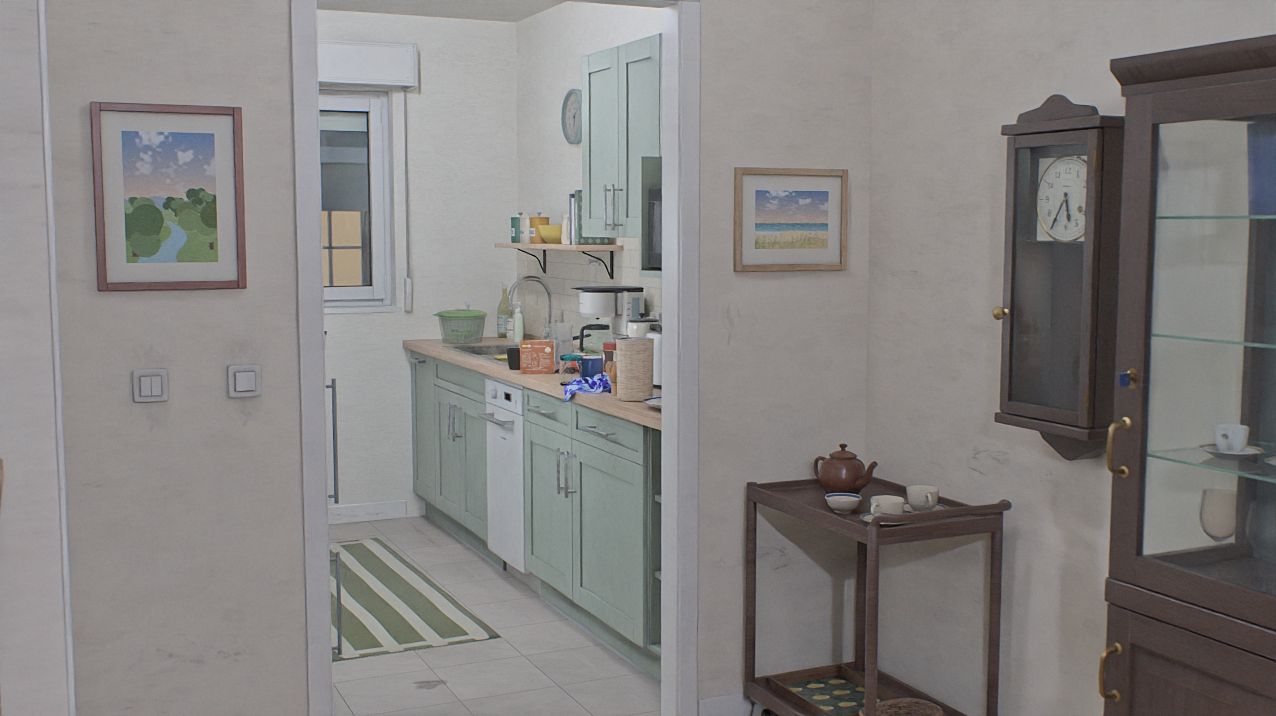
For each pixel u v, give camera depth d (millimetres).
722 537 3876
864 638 4025
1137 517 2530
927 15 3694
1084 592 3230
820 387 3971
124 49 3085
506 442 5345
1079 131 2970
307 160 3270
